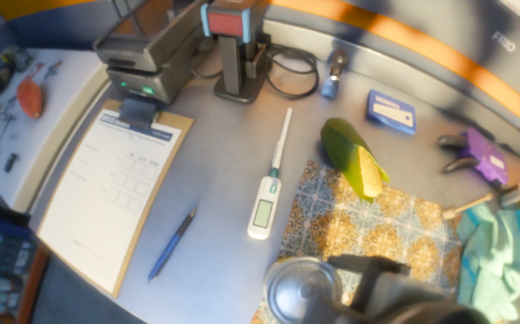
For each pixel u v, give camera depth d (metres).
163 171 0.350
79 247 0.289
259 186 0.345
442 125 0.403
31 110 0.432
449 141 0.355
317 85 0.425
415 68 0.377
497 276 0.239
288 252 0.303
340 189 0.342
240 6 0.257
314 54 0.457
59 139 0.491
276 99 0.415
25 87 0.427
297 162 0.362
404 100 0.427
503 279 0.239
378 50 0.397
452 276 0.272
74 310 0.921
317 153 0.369
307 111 0.404
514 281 0.212
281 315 0.180
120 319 0.939
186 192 0.339
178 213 0.325
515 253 0.244
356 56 0.417
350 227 0.316
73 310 0.920
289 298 0.187
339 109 0.408
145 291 0.274
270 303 0.186
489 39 0.225
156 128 0.383
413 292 0.079
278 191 0.325
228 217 0.325
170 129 0.382
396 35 0.348
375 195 0.305
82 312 0.924
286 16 0.412
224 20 0.267
